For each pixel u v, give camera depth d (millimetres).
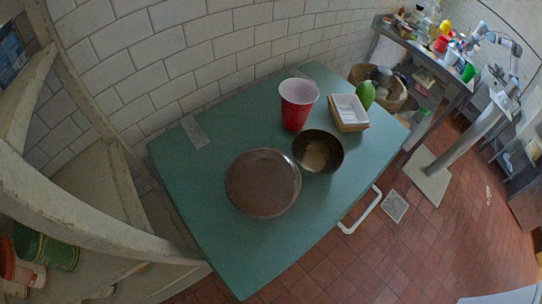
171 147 478
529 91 865
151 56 420
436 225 1145
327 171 440
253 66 694
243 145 492
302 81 472
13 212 55
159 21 369
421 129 1438
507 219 1055
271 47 683
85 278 232
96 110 358
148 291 513
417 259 1012
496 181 1351
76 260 243
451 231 1100
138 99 474
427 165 1446
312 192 429
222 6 448
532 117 753
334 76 679
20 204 61
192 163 456
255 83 768
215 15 457
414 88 1766
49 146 315
